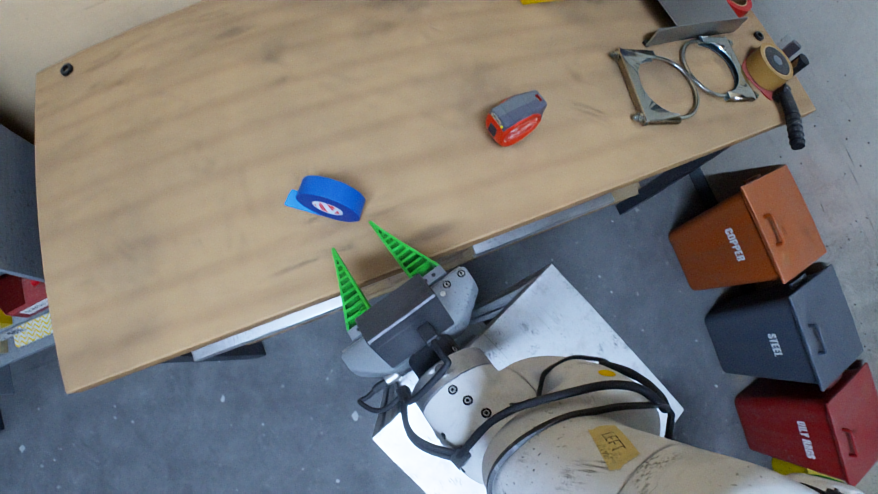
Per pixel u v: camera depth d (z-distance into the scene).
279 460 1.280
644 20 0.745
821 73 0.979
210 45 0.628
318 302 0.569
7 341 0.878
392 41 0.661
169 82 0.604
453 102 0.643
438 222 0.593
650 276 1.578
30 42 0.549
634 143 0.663
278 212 0.572
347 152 0.604
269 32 0.644
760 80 0.730
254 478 1.253
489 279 1.507
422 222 0.590
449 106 0.640
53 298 0.501
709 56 0.746
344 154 0.603
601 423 0.209
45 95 0.575
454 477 0.546
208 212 0.561
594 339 0.614
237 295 0.539
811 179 1.144
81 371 0.484
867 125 0.898
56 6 0.522
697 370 1.506
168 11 0.662
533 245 1.555
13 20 0.495
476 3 0.702
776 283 1.422
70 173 0.549
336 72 0.636
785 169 1.191
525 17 0.706
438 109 0.637
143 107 0.589
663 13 0.759
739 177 1.453
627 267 1.576
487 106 0.647
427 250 0.582
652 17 0.751
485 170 0.620
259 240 0.560
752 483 0.118
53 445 1.170
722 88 0.727
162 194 0.559
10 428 1.155
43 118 0.565
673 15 0.679
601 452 0.178
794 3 0.965
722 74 0.738
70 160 0.554
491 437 0.297
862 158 0.945
